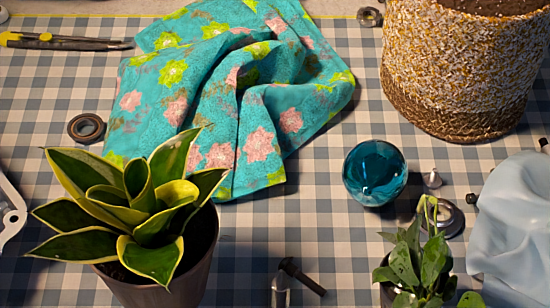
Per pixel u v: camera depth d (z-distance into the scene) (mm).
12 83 754
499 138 717
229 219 655
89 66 770
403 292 545
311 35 797
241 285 615
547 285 599
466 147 709
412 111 709
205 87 690
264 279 619
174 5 832
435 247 508
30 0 834
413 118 714
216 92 679
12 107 734
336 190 676
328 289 614
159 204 533
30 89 749
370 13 820
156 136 669
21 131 715
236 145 677
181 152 541
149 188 496
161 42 776
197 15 791
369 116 732
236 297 608
